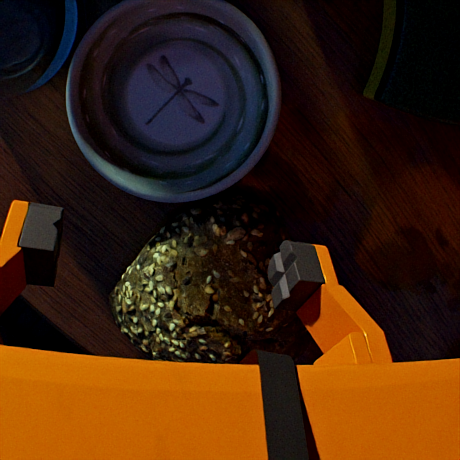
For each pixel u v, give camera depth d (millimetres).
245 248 191
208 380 79
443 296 232
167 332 197
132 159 188
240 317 192
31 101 187
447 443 87
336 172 201
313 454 75
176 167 190
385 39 165
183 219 196
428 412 91
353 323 114
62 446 61
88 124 176
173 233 195
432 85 156
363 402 87
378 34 172
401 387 93
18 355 69
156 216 213
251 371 84
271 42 176
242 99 178
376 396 89
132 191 183
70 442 62
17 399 63
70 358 73
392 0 154
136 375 75
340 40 174
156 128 186
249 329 193
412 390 94
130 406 70
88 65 164
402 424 87
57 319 242
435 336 245
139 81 176
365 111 188
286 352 216
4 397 62
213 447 70
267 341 206
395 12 152
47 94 186
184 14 159
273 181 204
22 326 1138
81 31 173
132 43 167
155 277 193
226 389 79
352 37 173
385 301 233
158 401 73
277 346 210
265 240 195
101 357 76
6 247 90
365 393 89
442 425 90
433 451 84
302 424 76
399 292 230
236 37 162
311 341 245
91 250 222
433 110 160
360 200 207
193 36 167
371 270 224
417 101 159
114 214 213
